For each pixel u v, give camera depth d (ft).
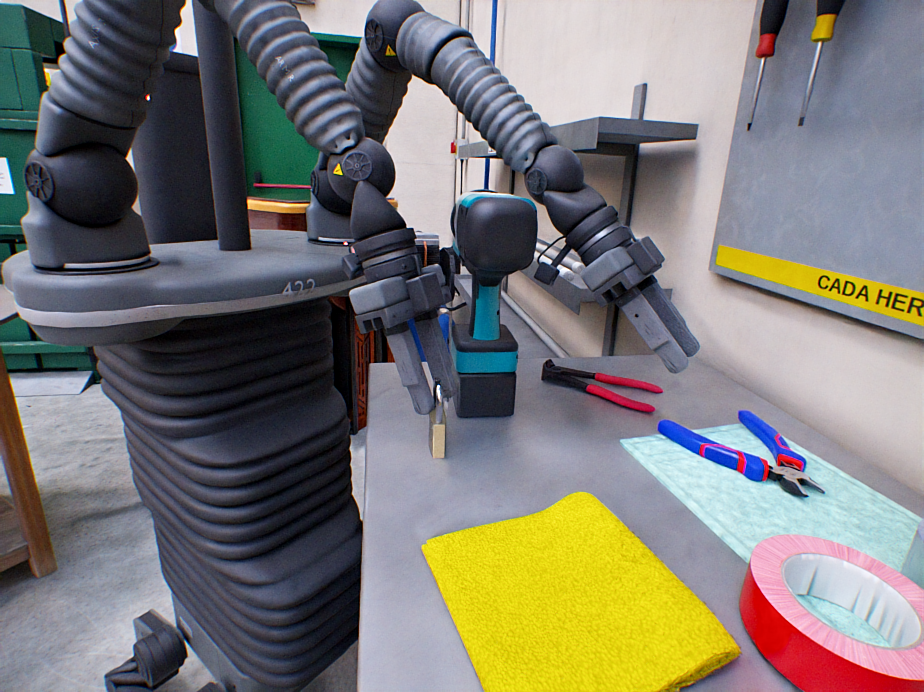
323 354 3.057
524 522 1.457
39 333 2.034
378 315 1.692
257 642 2.757
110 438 7.258
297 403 2.942
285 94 1.659
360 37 12.206
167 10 1.788
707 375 2.723
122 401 2.732
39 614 4.473
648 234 3.568
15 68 7.419
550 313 5.643
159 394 2.536
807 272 2.173
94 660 4.095
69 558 5.100
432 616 1.179
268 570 2.702
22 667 4.006
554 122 5.413
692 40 3.032
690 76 3.057
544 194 1.937
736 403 2.396
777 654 1.068
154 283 2.079
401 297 1.738
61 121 1.837
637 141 3.364
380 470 1.735
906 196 1.762
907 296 1.764
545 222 5.761
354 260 1.975
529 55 6.248
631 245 1.870
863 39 1.909
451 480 1.699
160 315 2.117
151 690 3.639
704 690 1.039
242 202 2.633
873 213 1.880
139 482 3.143
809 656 1.010
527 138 1.940
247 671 2.852
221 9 1.624
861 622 1.206
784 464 1.776
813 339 2.218
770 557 1.217
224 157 2.522
